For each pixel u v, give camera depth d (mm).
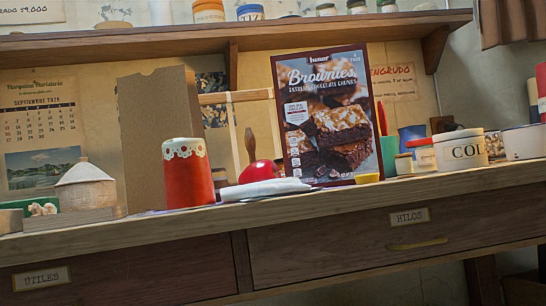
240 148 1536
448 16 1537
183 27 1346
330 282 893
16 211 969
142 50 1395
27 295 779
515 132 1050
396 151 1234
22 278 777
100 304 802
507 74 1776
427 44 1664
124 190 1448
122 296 811
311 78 996
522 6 1725
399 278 1624
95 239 761
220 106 1530
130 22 1488
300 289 879
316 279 889
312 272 887
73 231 755
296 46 1575
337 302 1570
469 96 1734
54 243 748
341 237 904
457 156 975
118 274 812
